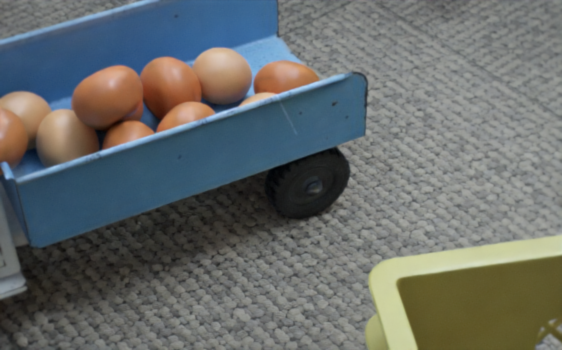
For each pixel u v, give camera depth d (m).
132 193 0.749
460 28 1.052
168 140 0.733
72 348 0.774
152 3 0.840
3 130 0.705
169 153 0.741
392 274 0.487
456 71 1.003
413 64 1.011
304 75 0.803
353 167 0.909
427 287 0.494
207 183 0.777
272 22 0.908
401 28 1.054
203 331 0.783
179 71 0.803
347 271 0.824
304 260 0.833
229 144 0.762
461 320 0.517
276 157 0.793
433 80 0.993
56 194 0.717
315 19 1.067
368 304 0.800
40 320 0.793
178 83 0.800
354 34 1.047
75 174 0.714
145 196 0.757
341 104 0.788
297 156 0.803
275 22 0.910
